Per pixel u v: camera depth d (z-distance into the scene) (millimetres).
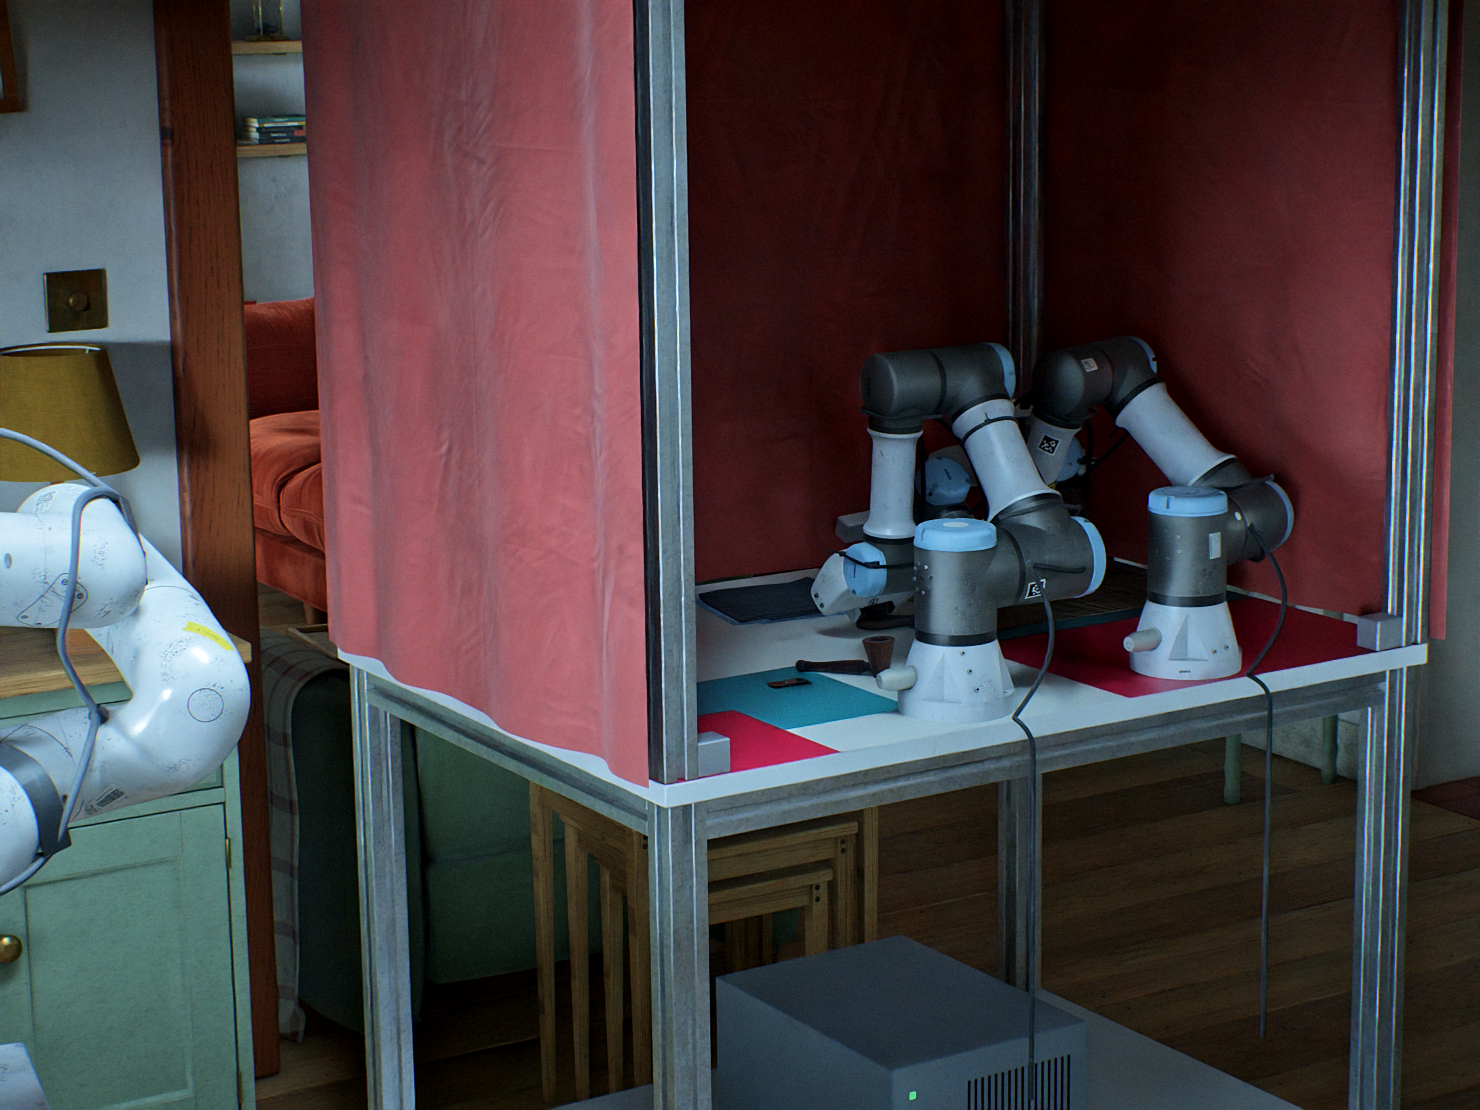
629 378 2972
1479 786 6130
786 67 3927
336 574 3634
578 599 3146
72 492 2313
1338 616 6086
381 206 3388
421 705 3550
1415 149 3468
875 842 4420
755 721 3294
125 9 4289
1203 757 6373
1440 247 3532
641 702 3032
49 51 4244
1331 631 3667
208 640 2304
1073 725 3330
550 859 4481
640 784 3054
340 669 4703
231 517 4479
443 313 3315
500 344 3180
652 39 2906
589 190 3011
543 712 3208
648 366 2993
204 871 4093
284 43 9634
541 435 3146
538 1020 4900
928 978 3840
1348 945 5198
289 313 8445
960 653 3272
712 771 3086
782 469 4030
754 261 3957
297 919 4721
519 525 3194
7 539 2215
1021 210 4106
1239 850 5735
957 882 5570
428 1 3256
